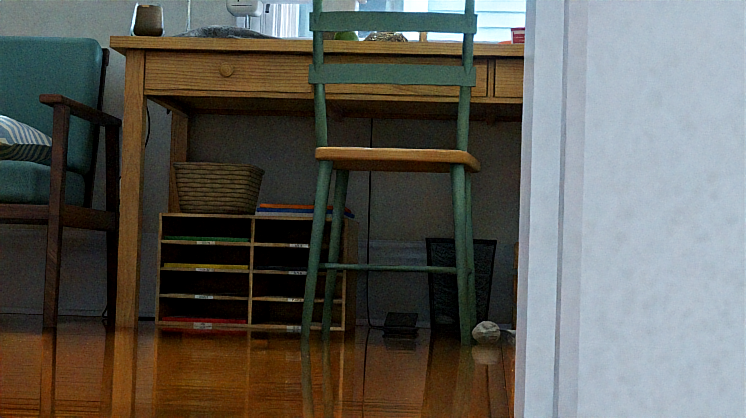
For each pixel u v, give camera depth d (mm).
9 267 4660
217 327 4074
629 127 253
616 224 253
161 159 4656
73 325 3906
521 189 383
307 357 2835
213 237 4163
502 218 4568
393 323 4083
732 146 252
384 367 2594
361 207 4603
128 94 3964
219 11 4661
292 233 4465
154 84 3964
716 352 251
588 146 254
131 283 3943
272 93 3945
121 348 2917
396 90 3915
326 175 3647
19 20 4709
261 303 4312
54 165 3828
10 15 4712
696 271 251
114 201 4381
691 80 253
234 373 2329
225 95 3955
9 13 4712
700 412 250
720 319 251
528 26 353
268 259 4421
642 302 252
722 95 252
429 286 4319
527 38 361
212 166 4177
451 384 2245
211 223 4485
